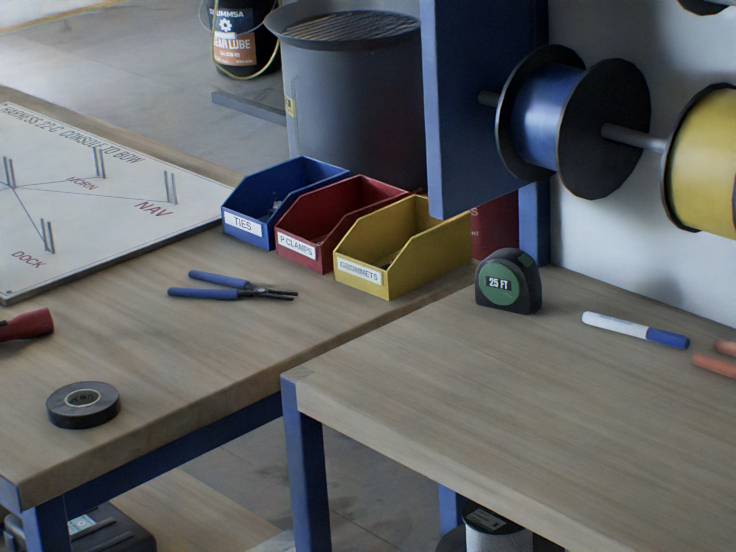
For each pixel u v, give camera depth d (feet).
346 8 14.710
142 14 22.311
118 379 6.442
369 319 6.808
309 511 6.304
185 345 6.684
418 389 5.953
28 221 7.934
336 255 7.107
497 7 6.252
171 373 6.463
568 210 6.719
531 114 5.906
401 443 5.675
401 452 5.693
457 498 7.709
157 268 7.420
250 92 18.844
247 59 19.241
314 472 6.258
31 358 6.656
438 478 5.579
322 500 6.335
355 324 6.772
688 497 5.193
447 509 7.785
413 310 6.962
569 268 6.828
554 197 6.756
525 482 5.330
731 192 5.249
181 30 21.453
